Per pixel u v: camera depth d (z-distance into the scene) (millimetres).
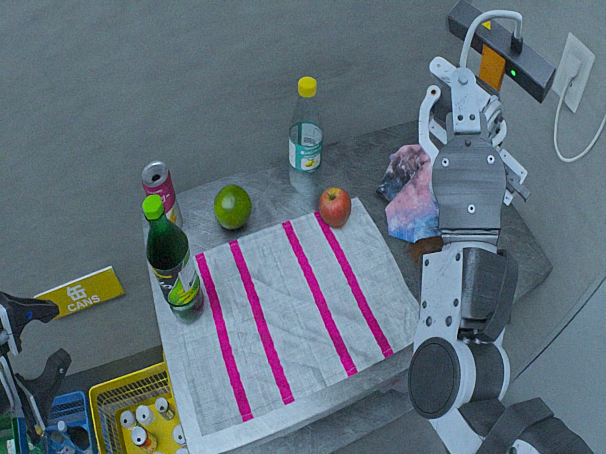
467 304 266
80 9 461
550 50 570
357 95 812
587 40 470
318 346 608
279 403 557
